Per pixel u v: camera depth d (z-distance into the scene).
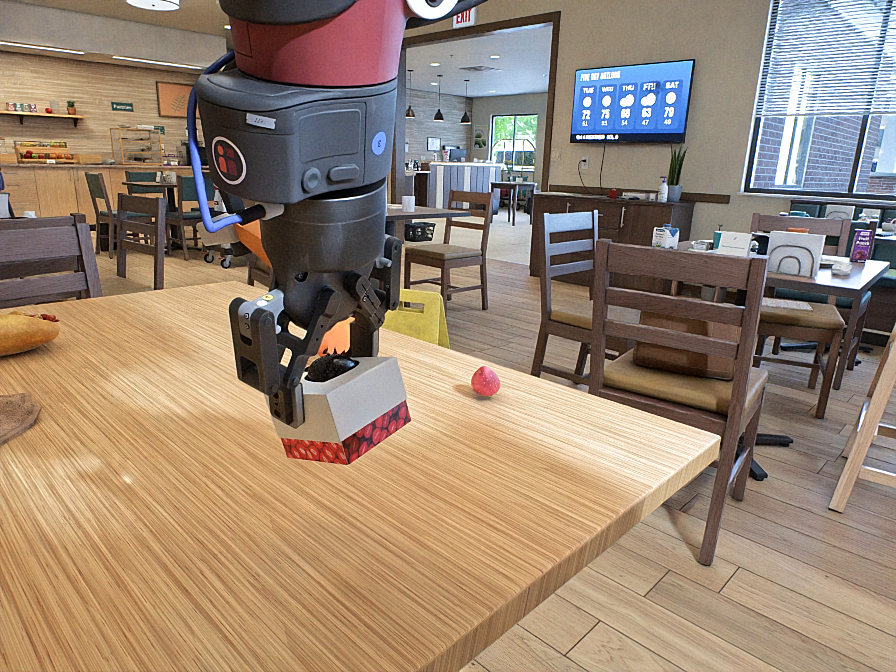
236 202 0.407
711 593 1.542
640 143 5.301
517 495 0.560
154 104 9.045
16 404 0.673
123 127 8.396
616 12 5.229
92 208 8.174
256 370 0.364
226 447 0.634
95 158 8.133
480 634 0.406
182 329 1.059
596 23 5.376
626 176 5.451
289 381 0.374
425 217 3.637
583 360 2.957
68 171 7.873
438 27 6.670
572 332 2.504
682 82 4.869
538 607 1.476
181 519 0.506
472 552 0.476
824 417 2.693
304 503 0.536
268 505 0.531
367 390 0.414
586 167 5.711
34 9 7.051
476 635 0.402
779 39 4.398
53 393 0.760
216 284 1.441
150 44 8.027
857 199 4.240
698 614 1.467
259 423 0.694
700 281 1.506
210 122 0.279
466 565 0.460
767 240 2.161
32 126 8.019
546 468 0.612
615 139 5.367
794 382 3.138
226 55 0.309
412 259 4.313
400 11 0.286
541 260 2.541
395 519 0.516
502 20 6.066
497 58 9.841
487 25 6.187
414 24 0.359
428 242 8.204
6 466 0.580
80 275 1.636
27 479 0.558
